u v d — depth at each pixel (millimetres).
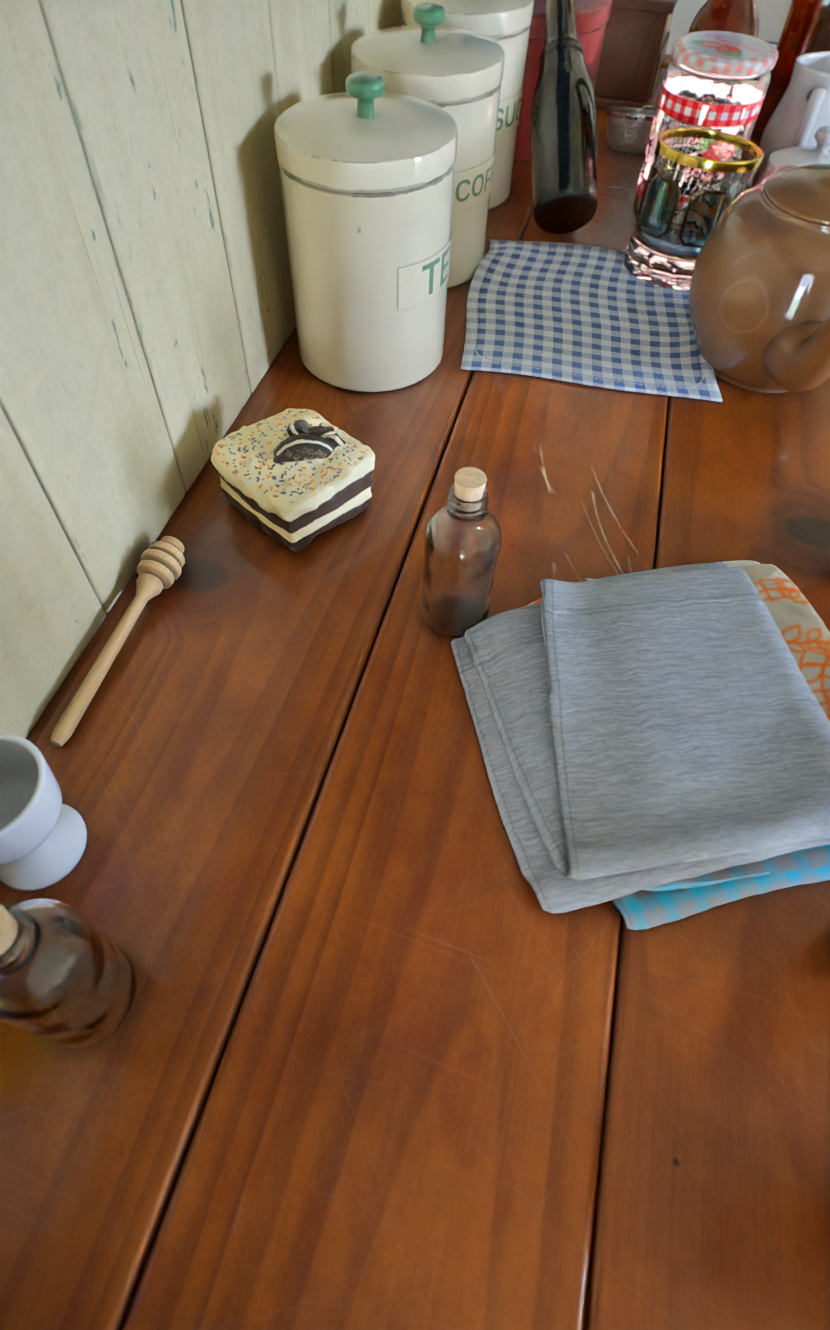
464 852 337
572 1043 292
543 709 358
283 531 431
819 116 697
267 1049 289
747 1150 271
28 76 278
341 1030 293
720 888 321
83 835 336
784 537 460
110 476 388
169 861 333
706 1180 266
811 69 678
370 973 306
